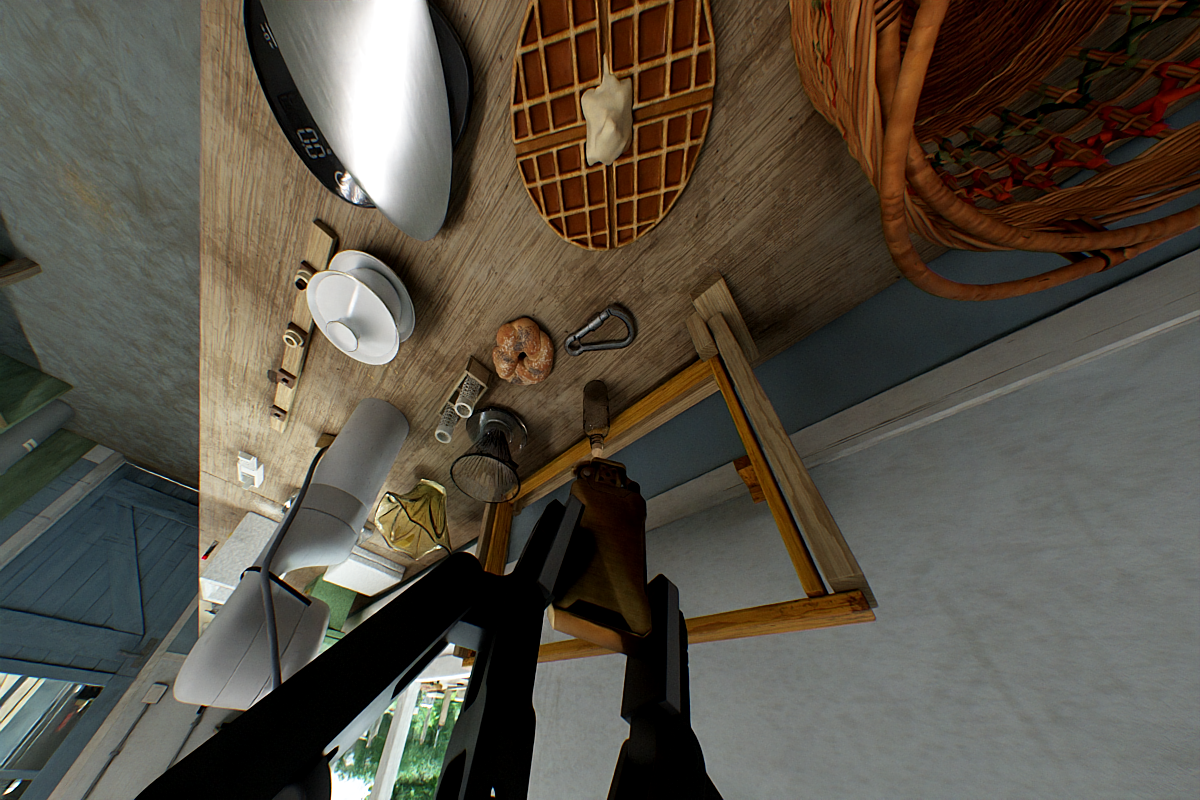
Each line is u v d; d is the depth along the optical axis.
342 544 0.382
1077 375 0.210
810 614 0.181
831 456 0.291
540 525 0.103
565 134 0.254
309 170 0.294
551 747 0.378
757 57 0.226
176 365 1.749
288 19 0.212
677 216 0.295
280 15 0.212
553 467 0.491
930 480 0.239
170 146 1.062
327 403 0.508
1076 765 0.156
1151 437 0.180
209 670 0.270
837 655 0.235
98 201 1.199
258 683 0.291
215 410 0.544
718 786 0.251
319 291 0.306
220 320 0.417
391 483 0.658
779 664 0.257
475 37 0.230
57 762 1.865
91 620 2.133
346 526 0.389
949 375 0.254
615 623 0.094
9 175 1.163
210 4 0.230
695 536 0.361
